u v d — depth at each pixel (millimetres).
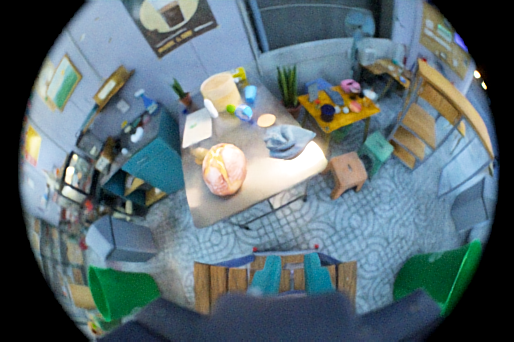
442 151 981
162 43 719
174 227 1449
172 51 818
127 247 961
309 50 1218
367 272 860
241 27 864
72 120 607
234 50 1032
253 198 627
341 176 1022
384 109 1482
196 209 662
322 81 1451
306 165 635
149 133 961
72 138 714
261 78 1373
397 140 1044
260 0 1118
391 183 1119
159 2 410
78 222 864
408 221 908
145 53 708
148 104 987
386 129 1363
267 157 695
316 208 1234
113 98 819
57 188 509
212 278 423
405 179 1080
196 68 1041
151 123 1022
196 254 1273
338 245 1049
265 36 1646
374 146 1046
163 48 758
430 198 882
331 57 1343
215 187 612
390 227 960
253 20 1379
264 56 1182
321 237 1117
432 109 1250
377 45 1215
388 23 1235
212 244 1291
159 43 705
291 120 758
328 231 1124
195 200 684
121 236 977
